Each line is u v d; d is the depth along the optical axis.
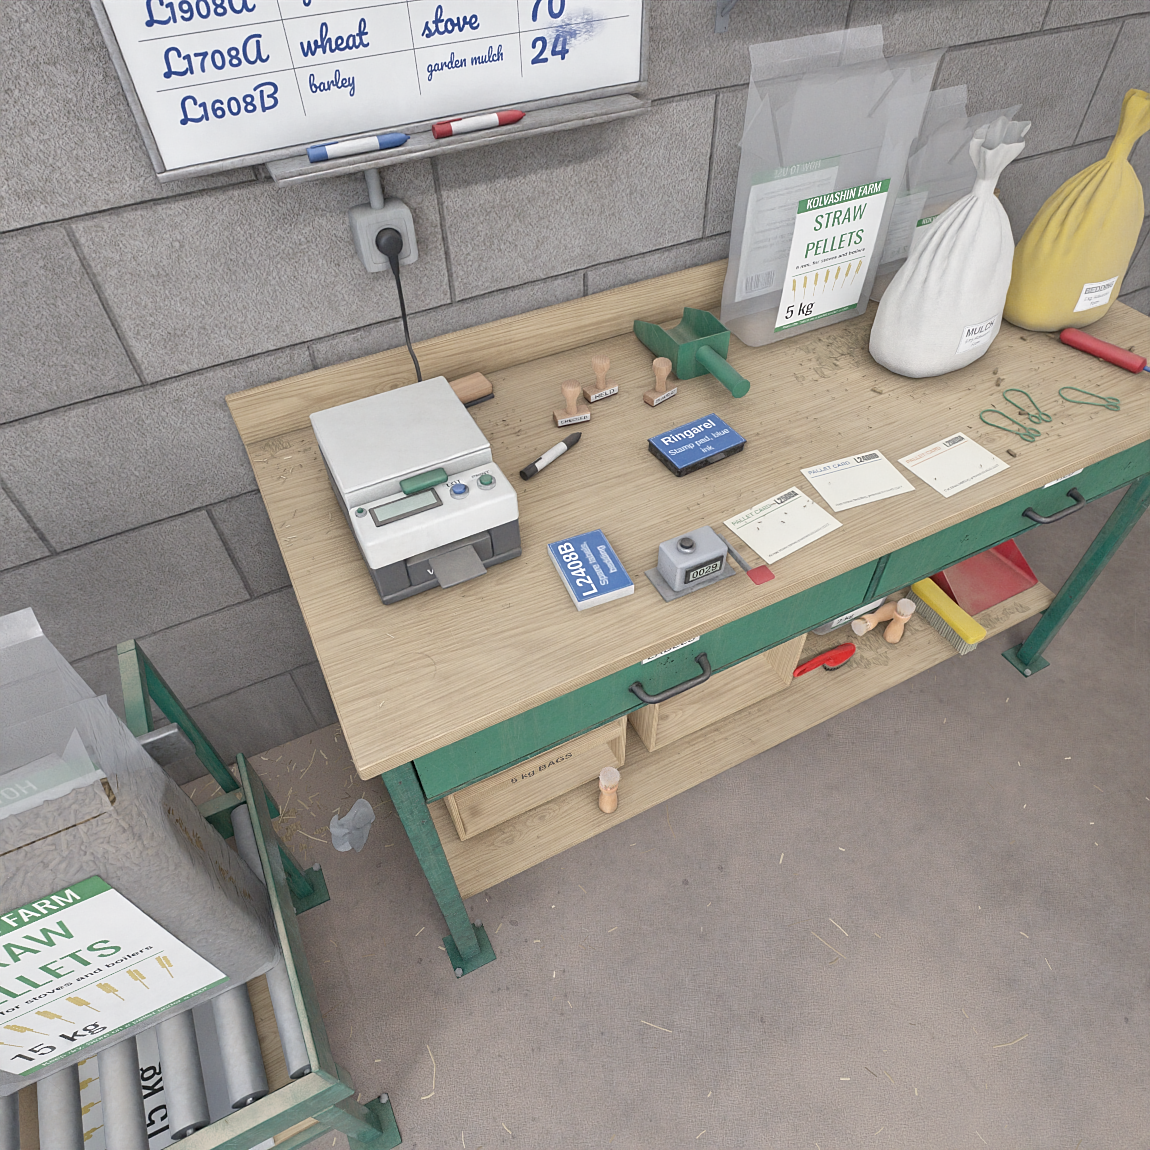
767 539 1.096
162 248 1.053
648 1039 1.457
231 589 1.502
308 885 1.610
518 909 1.622
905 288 1.265
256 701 1.747
